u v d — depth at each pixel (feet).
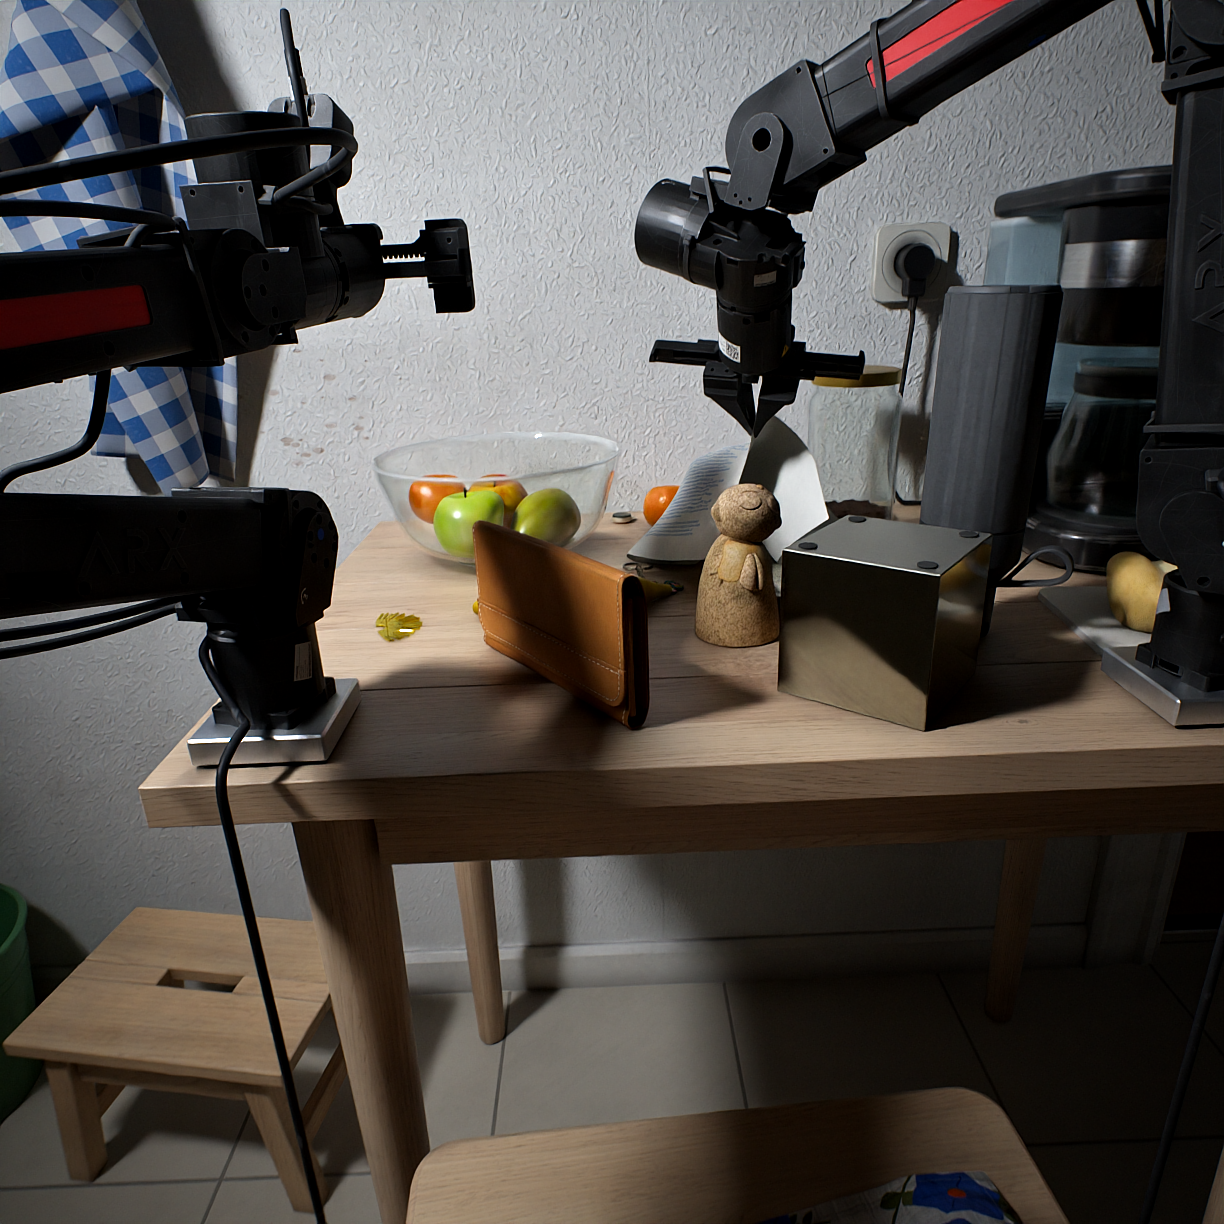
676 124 3.019
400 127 3.006
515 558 1.950
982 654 2.061
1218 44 1.374
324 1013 3.317
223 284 1.422
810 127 1.795
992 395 1.868
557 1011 4.234
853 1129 1.978
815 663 1.830
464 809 1.664
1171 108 3.029
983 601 1.889
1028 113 3.026
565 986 4.364
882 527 1.917
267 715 1.684
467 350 3.281
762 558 2.113
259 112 1.519
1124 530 2.534
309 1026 3.210
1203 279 1.521
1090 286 2.383
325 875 1.920
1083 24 2.932
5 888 3.977
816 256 3.183
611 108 2.997
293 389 3.321
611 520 3.344
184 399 3.137
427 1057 4.008
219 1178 3.494
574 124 3.013
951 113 3.022
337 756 1.718
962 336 1.870
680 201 2.033
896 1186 1.839
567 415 3.376
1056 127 3.044
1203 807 1.912
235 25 2.889
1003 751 1.644
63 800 3.968
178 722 3.833
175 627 3.668
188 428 3.159
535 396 3.347
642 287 3.211
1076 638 2.129
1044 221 2.700
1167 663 1.794
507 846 1.915
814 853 4.151
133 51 2.557
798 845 1.929
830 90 1.763
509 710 1.877
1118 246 2.297
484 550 2.060
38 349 1.107
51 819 4.003
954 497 1.978
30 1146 3.657
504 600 2.044
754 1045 4.005
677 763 1.646
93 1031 3.220
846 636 1.765
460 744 1.745
